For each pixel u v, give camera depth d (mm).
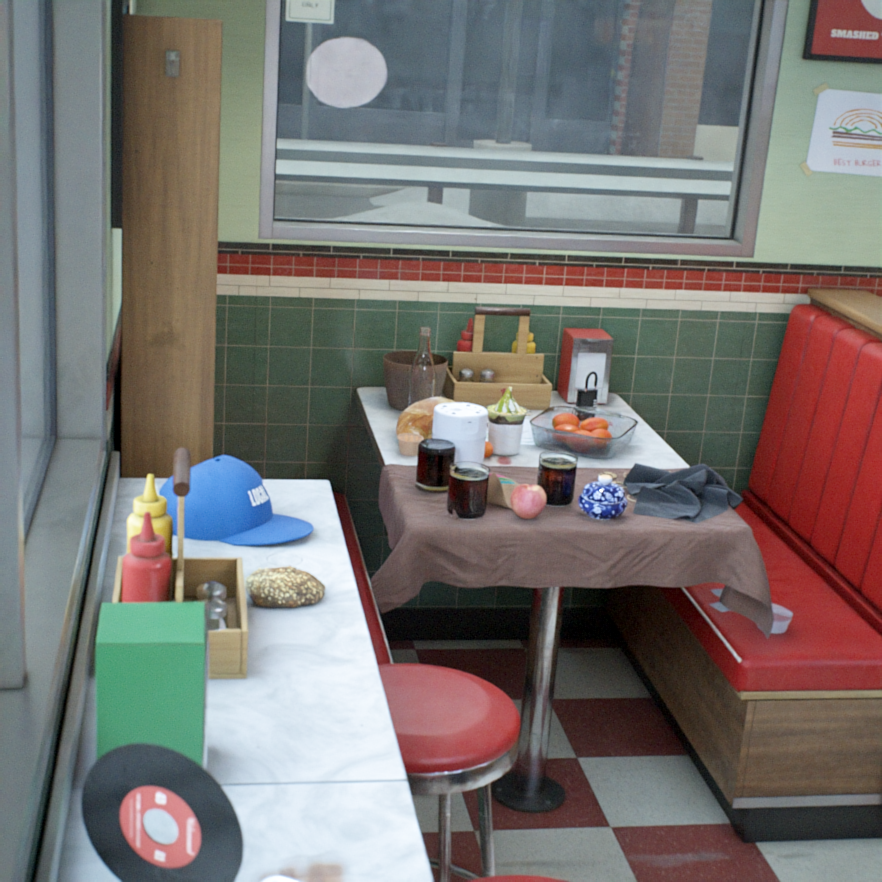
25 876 1329
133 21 2448
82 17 2251
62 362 2415
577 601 4147
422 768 2230
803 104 3793
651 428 4013
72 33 2256
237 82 3554
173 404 2668
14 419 1501
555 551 2900
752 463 4095
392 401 3642
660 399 3990
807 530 3689
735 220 3945
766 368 4010
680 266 3877
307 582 2090
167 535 1966
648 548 2931
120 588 1944
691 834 3237
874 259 3960
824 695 3120
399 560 2838
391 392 3630
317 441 3874
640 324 3912
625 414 3751
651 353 3943
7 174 1424
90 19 2253
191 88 2497
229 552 2262
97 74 2280
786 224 3889
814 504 3668
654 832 3235
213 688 1827
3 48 1387
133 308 2601
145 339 2622
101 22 2258
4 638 1575
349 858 1492
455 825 3209
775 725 3121
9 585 1557
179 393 2663
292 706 1796
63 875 1431
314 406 3842
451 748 2257
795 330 3891
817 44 3735
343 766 1666
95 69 2278
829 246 3928
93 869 1444
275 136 3615
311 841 1516
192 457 2705
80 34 2258
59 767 1530
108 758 1372
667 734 3674
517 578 2906
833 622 3278
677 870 3099
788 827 3223
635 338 3923
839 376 3613
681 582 2956
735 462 4086
